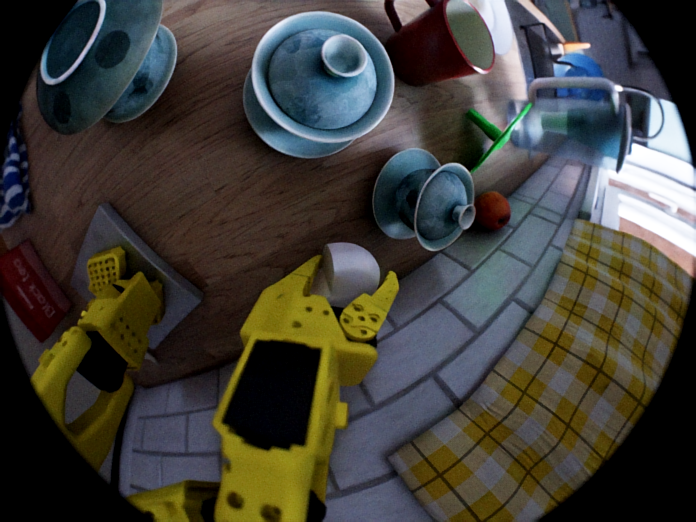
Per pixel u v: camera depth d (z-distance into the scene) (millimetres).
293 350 54
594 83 77
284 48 78
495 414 72
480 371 140
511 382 84
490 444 56
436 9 83
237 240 185
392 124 202
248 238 189
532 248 232
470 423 78
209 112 129
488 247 279
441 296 245
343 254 136
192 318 192
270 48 79
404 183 192
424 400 140
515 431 53
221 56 111
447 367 161
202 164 145
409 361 184
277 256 210
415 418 126
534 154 377
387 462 94
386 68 105
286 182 184
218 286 193
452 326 200
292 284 116
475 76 215
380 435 121
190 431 127
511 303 185
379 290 128
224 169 155
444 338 192
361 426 134
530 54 228
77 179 76
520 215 304
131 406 140
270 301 92
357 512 50
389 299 121
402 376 172
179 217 151
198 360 218
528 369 83
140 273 109
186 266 170
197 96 118
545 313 104
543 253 216
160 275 144
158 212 139
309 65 81
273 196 184
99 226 96
